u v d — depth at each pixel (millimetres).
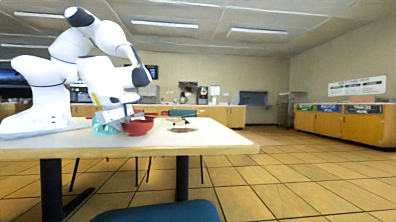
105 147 324
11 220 700
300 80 3658
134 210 392
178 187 691
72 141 371
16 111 3384
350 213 769
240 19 2229
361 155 1673
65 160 1441
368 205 831
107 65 332
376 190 980
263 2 1855
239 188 988
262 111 3993
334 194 931
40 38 2952
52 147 319
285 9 1986
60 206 678
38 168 1260
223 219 719
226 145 349
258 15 2125
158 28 2396
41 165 624
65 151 307
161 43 3108
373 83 2250
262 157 1578
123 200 853
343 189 988
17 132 436
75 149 310
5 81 5572
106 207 794
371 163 1442
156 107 2943
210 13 2089
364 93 2360
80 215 735
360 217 741
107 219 360
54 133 465
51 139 389
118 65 3505
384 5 1888
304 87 3535
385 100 2098
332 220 720
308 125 2830
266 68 3939
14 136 384
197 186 1007
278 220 718
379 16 2120
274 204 832
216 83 3804
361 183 1067
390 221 717
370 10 1990
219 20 2260
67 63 577
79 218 716
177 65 3664
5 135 395
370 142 1892
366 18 2171
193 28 2385
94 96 331
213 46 3240
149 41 3043
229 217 732
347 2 1840
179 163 683
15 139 385
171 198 875
